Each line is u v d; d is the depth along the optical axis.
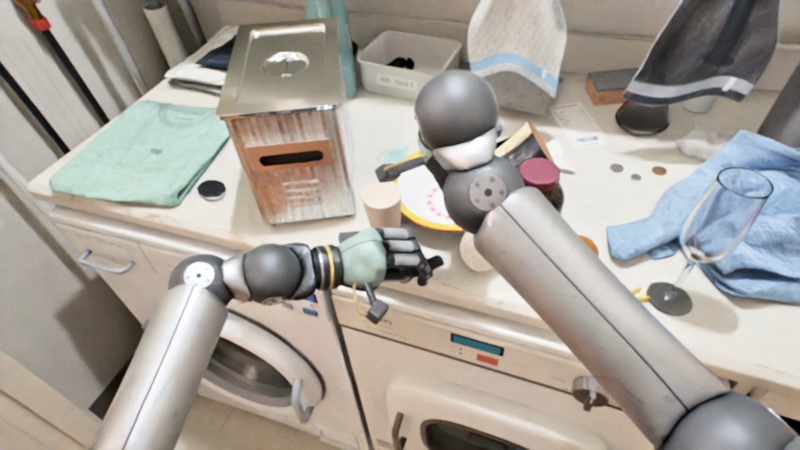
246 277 0.585
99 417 1.544
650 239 0.733
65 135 1.257
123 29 1.351
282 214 0.829
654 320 0.402
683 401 0.391
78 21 1.237
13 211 1.182
